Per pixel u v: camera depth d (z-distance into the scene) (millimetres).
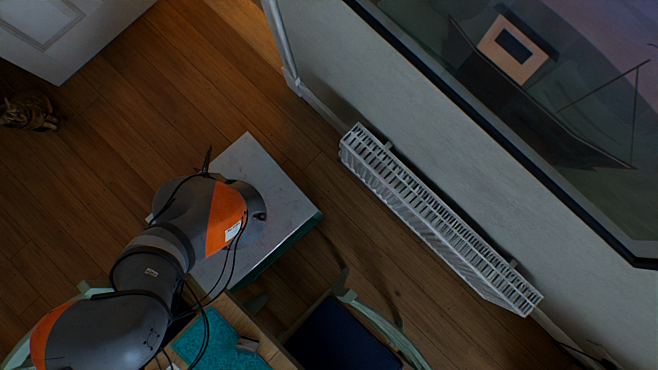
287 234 1498
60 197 2185
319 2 1082
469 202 1447
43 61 2047
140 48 2273
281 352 1349
